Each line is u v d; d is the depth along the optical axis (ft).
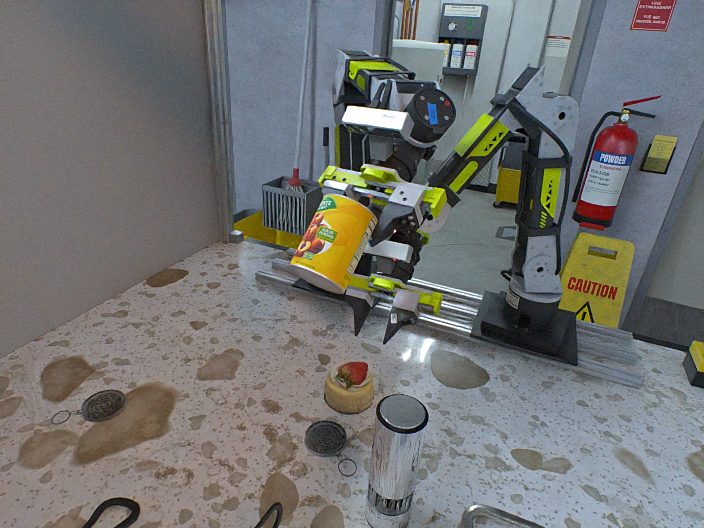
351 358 2.590
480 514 1.742
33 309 2.517
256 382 2.364
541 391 2.432
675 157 5.678
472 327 2.799
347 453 1.992
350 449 2.013
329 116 7.457
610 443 2.129
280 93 7.672
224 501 1.751
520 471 1.959
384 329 2.872
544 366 2.628
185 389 2.286
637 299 6.527
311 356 2.585
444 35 12.512
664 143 5.623
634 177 5.955
